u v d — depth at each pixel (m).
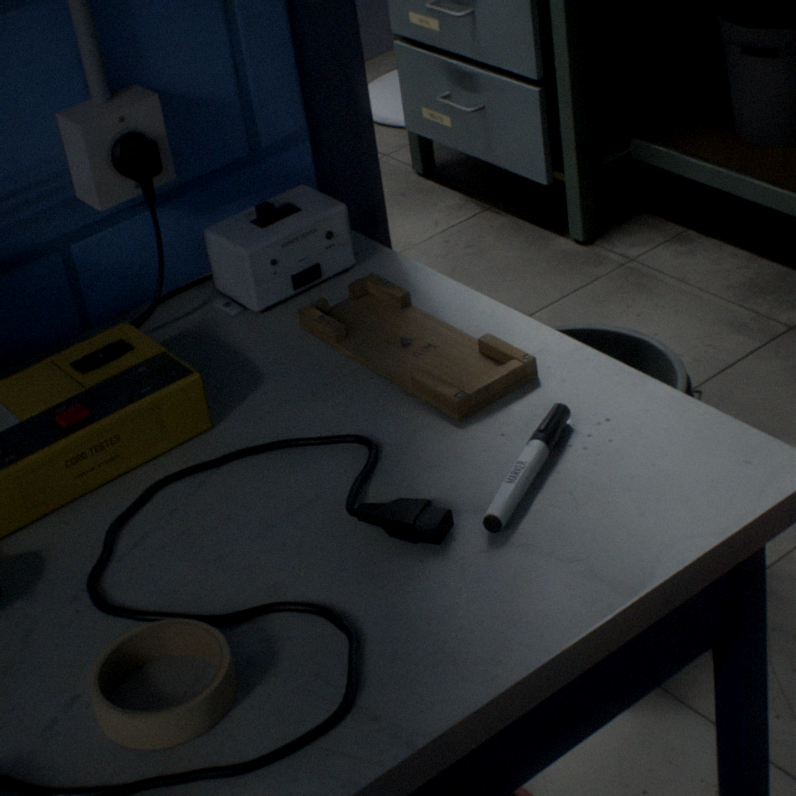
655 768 2.040
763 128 3.059
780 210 2.936
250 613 1.036
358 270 1.417
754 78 3.005
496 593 1.026
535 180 3.215
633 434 1.150
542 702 1.038
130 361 1.237
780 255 3.081
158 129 1.325
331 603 1.041
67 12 1.287
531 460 1.112
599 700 1.076
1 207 1.310
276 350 1.321
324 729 0.938
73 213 1.352
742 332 2.872
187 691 0.990
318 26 1.452
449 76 3.307
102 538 1.136
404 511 1.080
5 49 1.265
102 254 1.385
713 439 1.132
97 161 1.301
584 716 1.072
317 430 1.213
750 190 2.978
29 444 1.157
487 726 0.952
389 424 1.206
